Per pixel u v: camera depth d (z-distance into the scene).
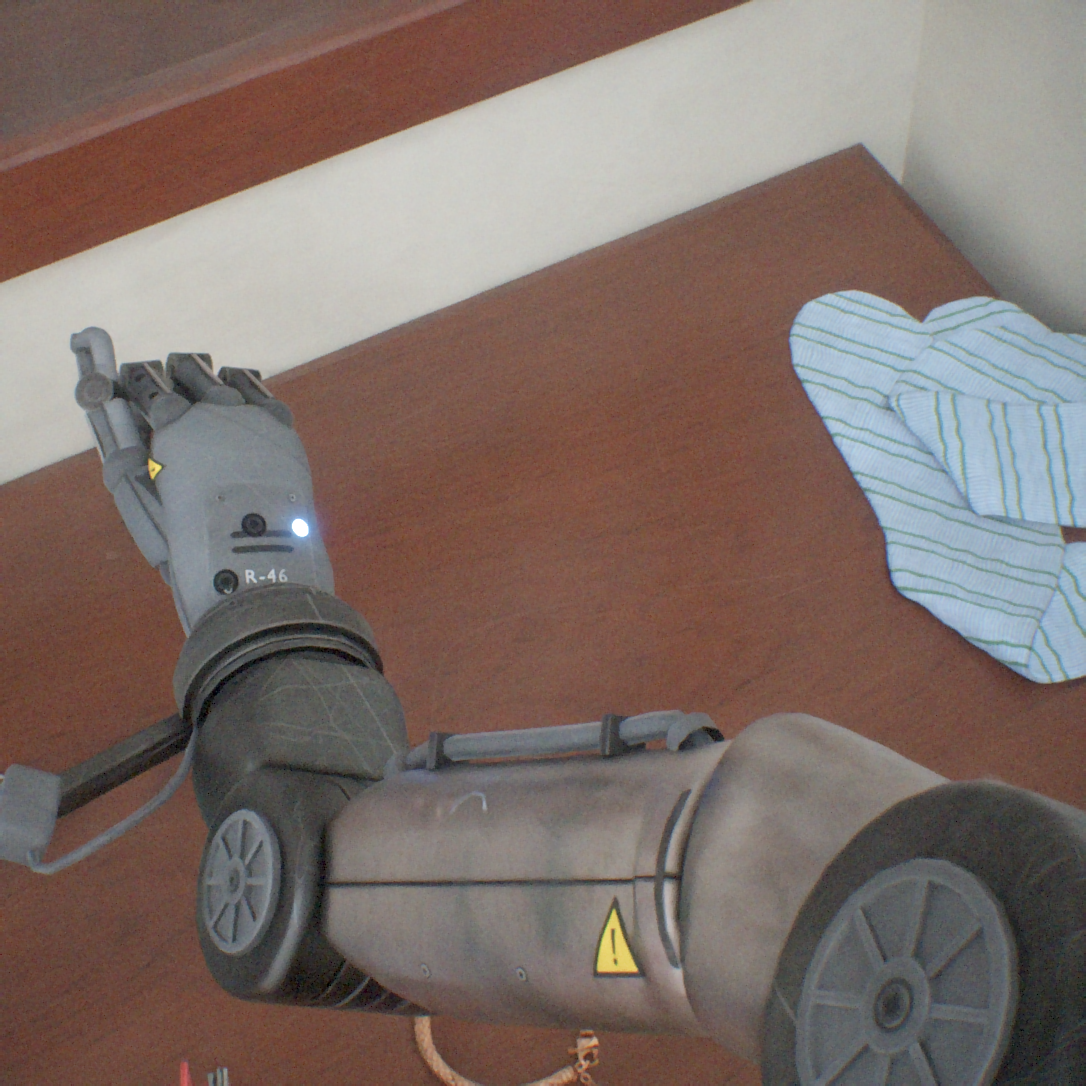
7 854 0.807
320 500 1.193
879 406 1.211
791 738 0.597
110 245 1.148
